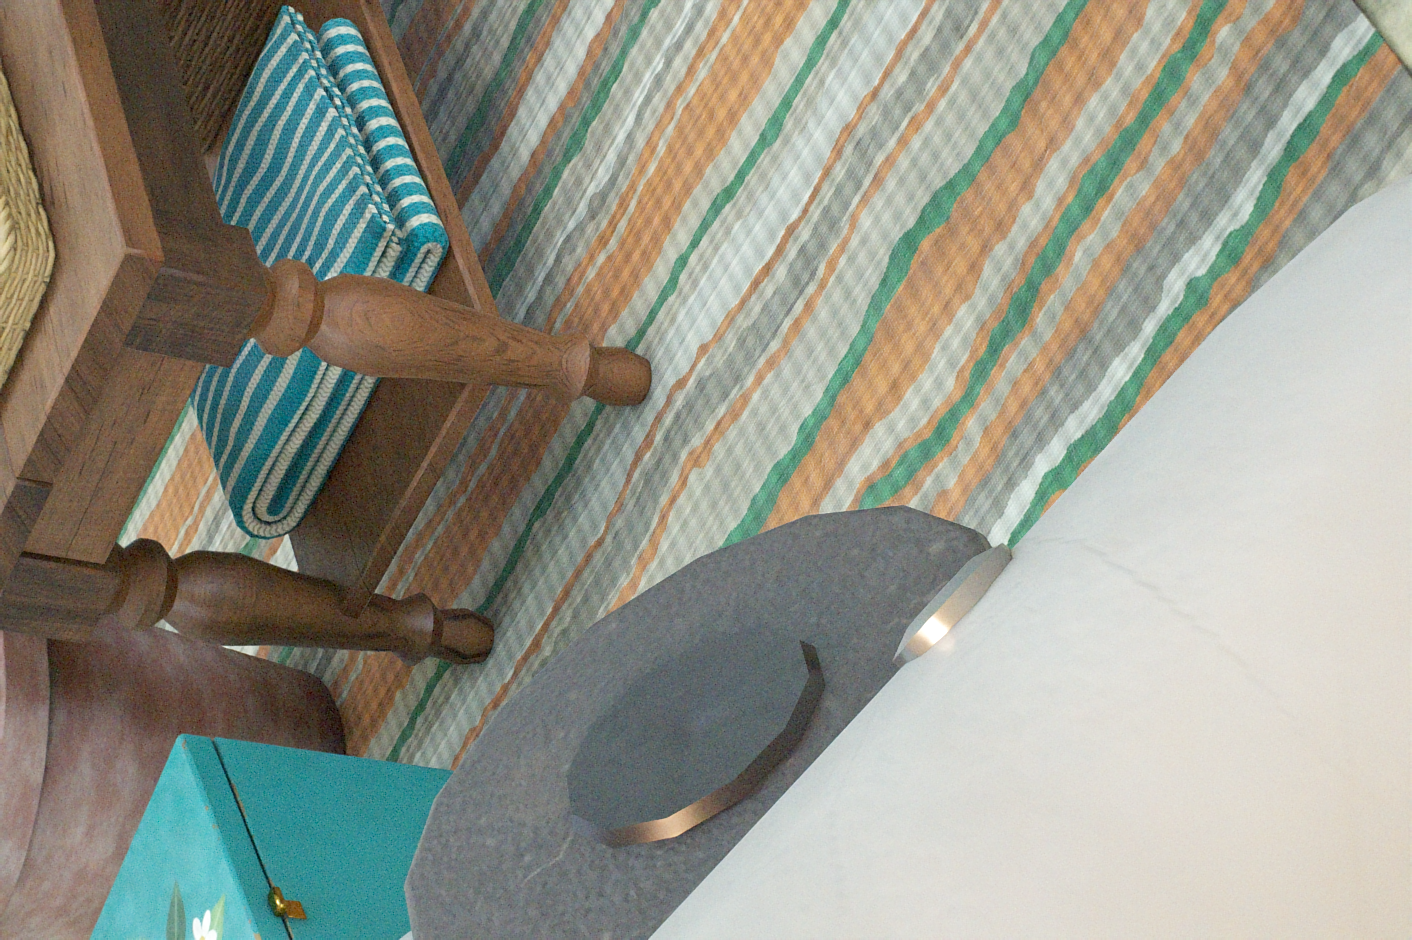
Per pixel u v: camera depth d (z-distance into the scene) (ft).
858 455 7.688
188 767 8.071
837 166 7.960
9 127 8.194
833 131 7.999
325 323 8.055
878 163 7.814
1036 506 7.092
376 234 8.421
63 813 9.046
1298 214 6.535
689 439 8.322
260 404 8.784
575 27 9.175
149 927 8.118
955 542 0.329
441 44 9.857
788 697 0.320
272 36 9.084
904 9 7.826
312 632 8.707
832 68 8.047
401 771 8.422
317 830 8.055
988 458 7.266
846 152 7.937
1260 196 6.637
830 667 0.323
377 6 9.255
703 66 8.560
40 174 8.060
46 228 7.921
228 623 8.568
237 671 9.567
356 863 8.009
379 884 7.978
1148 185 6.939
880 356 7.681
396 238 8.494
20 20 8.376
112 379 7.949
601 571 8.579
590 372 8.402
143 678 9.292
